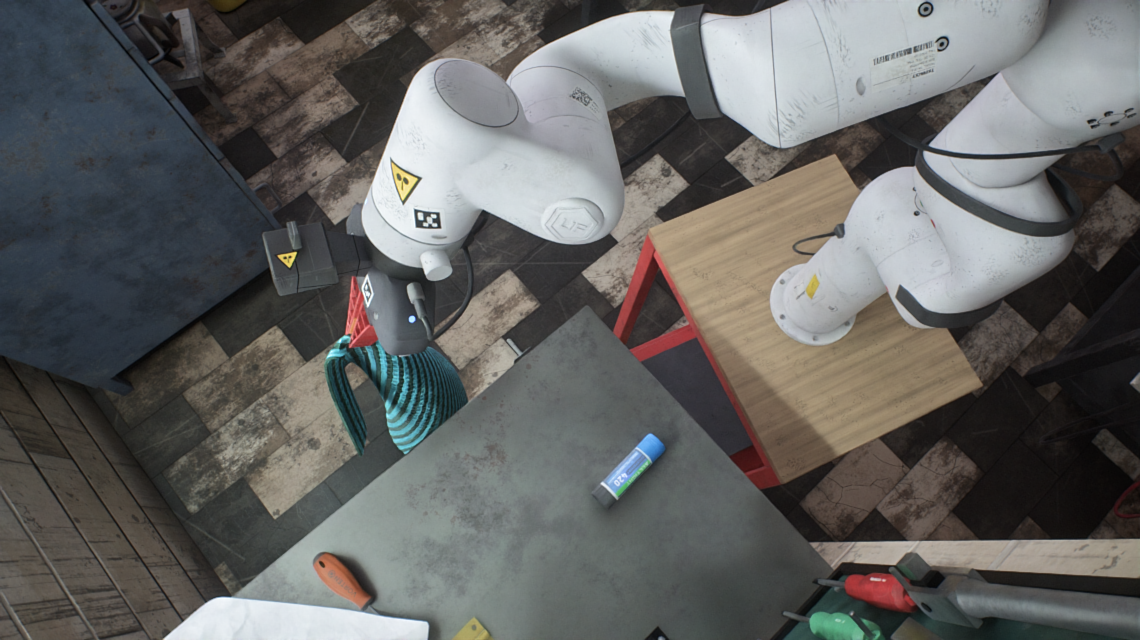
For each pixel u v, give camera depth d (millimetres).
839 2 385
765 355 968
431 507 739
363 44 2167
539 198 424
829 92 393
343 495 1747
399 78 2135
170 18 1903
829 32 383
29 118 1057
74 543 1253
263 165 2021
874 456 1843
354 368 1849
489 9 2232
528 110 447
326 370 618
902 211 699
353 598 689
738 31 403
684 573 730
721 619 718
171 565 1510
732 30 406
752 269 1007
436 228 450
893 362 973
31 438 1385
